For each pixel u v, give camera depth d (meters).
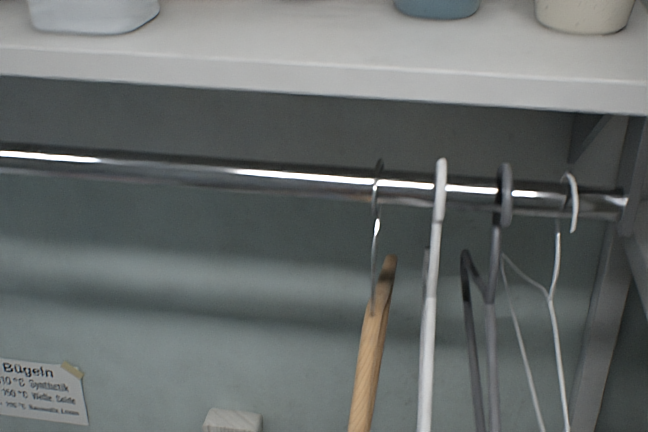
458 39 0.550
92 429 1.095
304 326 0.948
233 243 0.904
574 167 0.795
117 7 0.538
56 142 0.873
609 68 0.497
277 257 0.904
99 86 0.831
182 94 0.821
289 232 0.885
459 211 0.839
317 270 0.904
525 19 0.599
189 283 0.942
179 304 0.960
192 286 0.943
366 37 0.552
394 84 0.499
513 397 0.953
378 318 0.619
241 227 0.891
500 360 0.928
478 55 0.518
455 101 0.499
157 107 0.833
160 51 0.518
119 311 0.981
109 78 0.527
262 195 0.866
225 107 0.821
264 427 1.042
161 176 0.574
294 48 0.527
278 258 0.904
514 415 0.967
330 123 0.812
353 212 0.859
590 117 0.681
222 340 0.978
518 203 0.541
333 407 1.005
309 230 0.879
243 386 1.011
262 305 0.942
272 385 1.003
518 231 0.840
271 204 0.870
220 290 0.940
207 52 0.517
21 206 0.924
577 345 0.901
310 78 0.506
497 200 0.543
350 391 0.988
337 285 0.911
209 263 0.923
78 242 0.937
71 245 0.941
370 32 0.563
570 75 0.485
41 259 0.959
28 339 1.029
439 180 0.536
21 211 0.927
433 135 0.801
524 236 0.842
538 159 0.796
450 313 0.906
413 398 0.978
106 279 0.958
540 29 0.575
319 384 0.990
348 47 0.530
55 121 0.860
